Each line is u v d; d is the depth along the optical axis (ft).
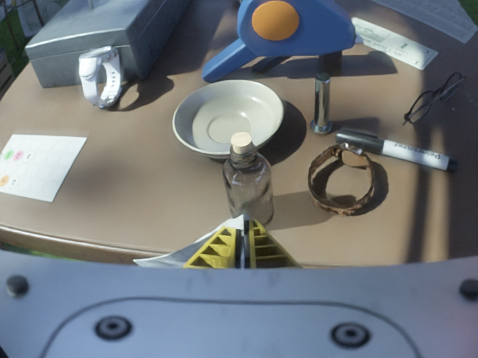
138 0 1.669
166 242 1.134
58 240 1.186
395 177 1.206
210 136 1.386
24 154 1.467
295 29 1.385
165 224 1.176
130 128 1.489
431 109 1.400
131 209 1.226
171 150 1.383
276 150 1.333
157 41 1.786
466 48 1.688
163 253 1.124
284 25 1.372
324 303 0.225
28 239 1.233
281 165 1.286
